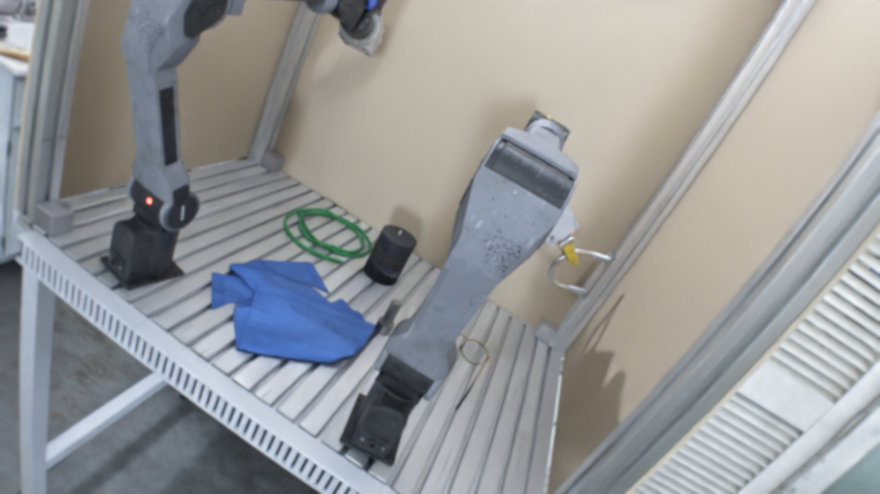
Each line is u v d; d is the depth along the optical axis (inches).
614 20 34.71
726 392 16.87
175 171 23.96
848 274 41.48
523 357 38.84
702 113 34.75
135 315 24.62
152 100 20.68
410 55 40.09
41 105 23.01
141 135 22.34
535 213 16.18
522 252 16.57
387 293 38.53
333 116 43.83
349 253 39.45
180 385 24.01
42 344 31.13
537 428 32.20
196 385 23.60
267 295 29.57
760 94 30.72
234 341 26.71
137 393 48.02
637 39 34.62
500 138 17.00
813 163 19.61
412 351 21.94
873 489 48.71
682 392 17.36
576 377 35.11
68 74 23.19
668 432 18.03
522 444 30.02
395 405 23.22
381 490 22.85
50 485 43.66
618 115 36.64
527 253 16.90
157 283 27.13
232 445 57.67
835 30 23.91
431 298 19.20
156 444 53.02
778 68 29.84
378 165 43.94
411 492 23.38
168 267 27.75
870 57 18.98
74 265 25.28
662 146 36.32
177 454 53.29
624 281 37.64
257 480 55.38
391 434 23.35
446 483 24.88
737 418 48.76
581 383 33.26
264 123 44.63
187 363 23.76
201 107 36.45
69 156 27.75
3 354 52.02
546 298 42.88
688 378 17.14
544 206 16.17
